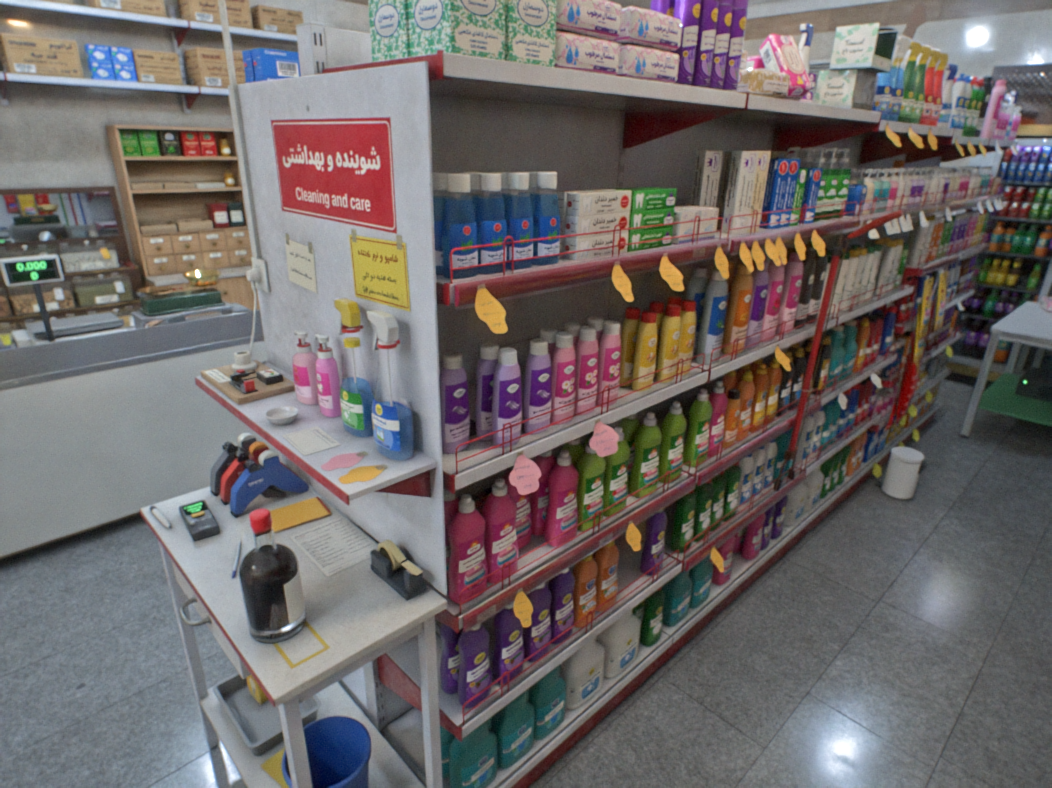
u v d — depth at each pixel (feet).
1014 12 16.655
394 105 3.538
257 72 4.983
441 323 5.443
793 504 9.823
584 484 5.603
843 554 10.078
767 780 6.444
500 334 5.977
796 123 8.139
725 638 8.297
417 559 4.733
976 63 17.478
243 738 5.738
